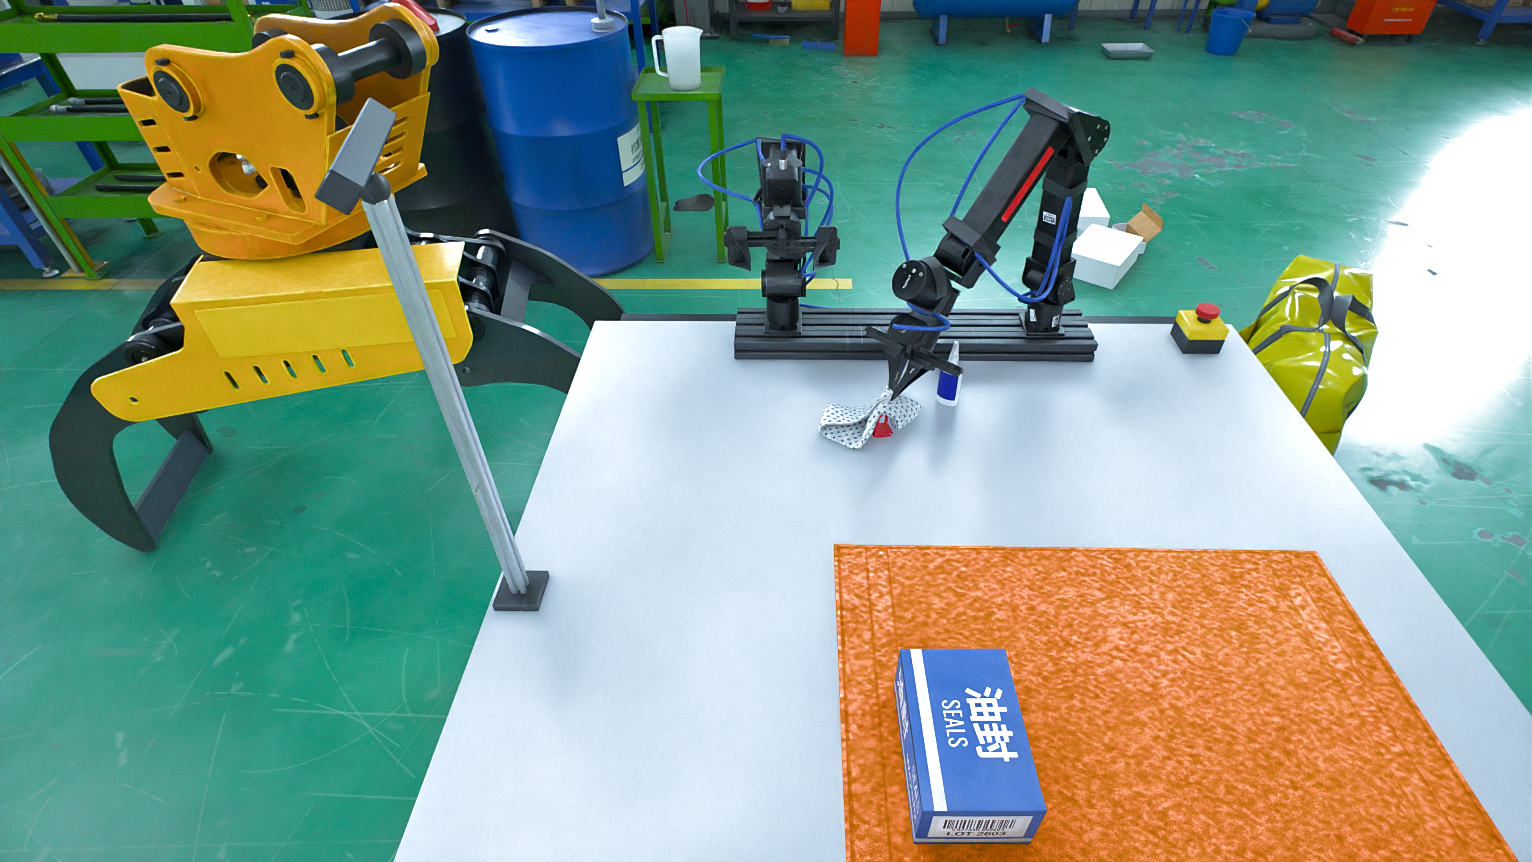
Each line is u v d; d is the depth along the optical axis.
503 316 1.879
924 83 5.007
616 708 0.908
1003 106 4.658
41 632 1.874
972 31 5.960
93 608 1.926
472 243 2.015
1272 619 0.989
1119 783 0.832
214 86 1.411
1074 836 0.792
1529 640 1.815
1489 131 4.265
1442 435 2.364
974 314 1.481
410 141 1.611
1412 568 1.053
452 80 2.791
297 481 2.262
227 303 1.539
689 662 0.954
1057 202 1.239
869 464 1.220
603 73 2.720
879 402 1.249
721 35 5.947
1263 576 1.041
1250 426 1.280
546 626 0.996
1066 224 1.238
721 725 0.891
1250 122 4.410
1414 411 2.452
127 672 1.788
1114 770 0.843
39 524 2.143
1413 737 0.868
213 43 2.574
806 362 1.430
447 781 0.845
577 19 2.903
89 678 1.777
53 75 3.015
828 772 0.848
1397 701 0.901
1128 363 1.417
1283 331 2.274
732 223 3.507
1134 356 1.433
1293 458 1.221
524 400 2.541
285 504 2.192
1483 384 2.553
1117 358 1.429
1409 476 2.231
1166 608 1.003
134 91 1.596
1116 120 4.457
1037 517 1.131
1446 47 5.497
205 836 1.511
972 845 0.786
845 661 0.948
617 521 1.133
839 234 3.414
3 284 3.152
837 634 0.978
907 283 1.156
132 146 4.303
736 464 1.223
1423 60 5.269
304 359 1.646
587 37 2.709
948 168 3.956
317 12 4.164
